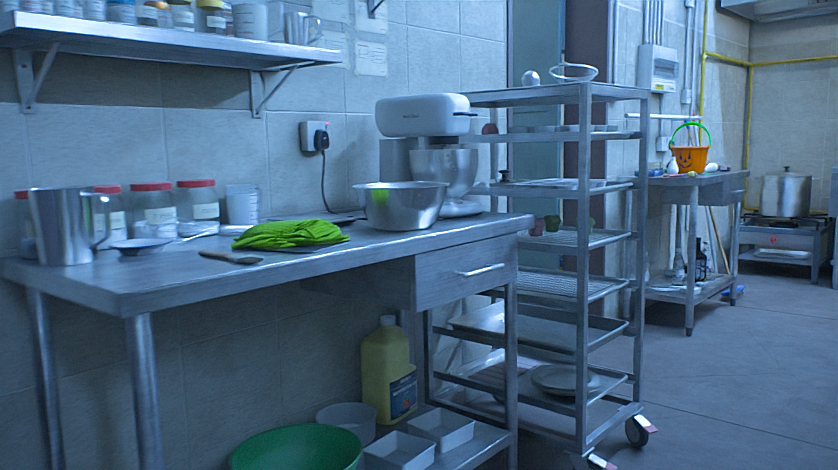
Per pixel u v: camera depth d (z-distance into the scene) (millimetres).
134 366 1035
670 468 2087
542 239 2065
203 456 1723
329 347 2035
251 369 1817
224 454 1772
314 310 1977
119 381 1535
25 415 1389
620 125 3545
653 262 4072
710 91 4643
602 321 2267
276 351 1879
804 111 5080
